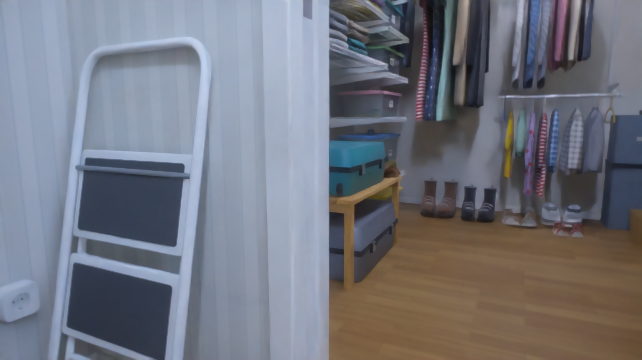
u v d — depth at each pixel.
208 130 0.913
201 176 0.940
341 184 1.724
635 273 1.925
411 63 3.350
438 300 1.649
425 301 1.641
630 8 2.682
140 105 0.996
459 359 1.249
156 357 0.860
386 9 2.544
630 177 2.589
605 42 2.765
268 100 0.819
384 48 2.442
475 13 2.513
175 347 0.825
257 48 0.828
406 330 1.419
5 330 0.986
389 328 1.433
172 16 0.914
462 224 2.807
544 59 2.440
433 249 2.282
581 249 2.274
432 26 2.906
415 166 3.451
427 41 2.774
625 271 1.950
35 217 1.032
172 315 0.853
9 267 0.985
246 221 0.900
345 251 1.724
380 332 1.406
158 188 0.894
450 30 2.721
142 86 0.984
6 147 0.964
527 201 3.108
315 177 0.858
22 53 0.982
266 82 0.816
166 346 0.853
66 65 1.078
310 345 0.897
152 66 0.961
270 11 0.790
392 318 1.503
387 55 2.722
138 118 1.005
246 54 0.842
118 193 0.948
